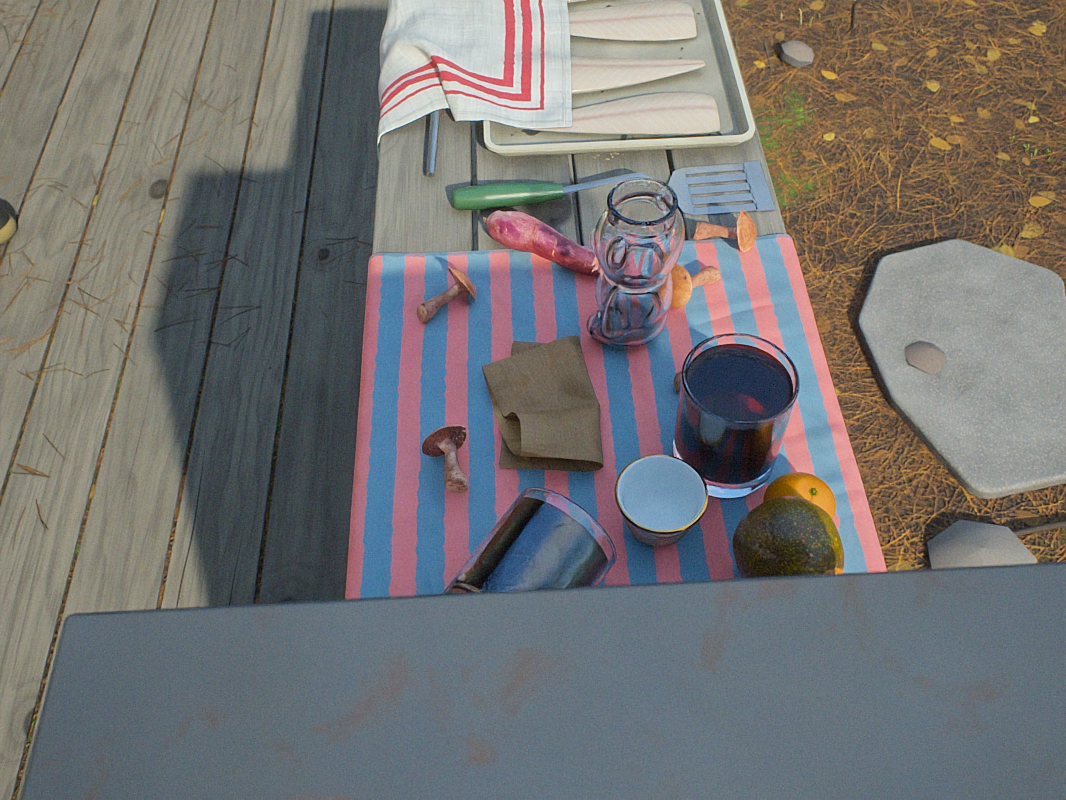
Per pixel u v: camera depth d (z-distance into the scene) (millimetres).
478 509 795
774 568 678
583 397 848
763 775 325
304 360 1751
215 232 1949
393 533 783
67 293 1860
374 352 890
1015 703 338
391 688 345
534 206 1005
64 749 334
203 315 1820
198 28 2363
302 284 1860
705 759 328
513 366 857
